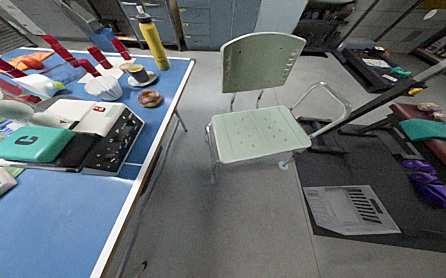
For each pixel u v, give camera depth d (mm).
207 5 1753
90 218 268
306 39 2170
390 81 1598
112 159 275
